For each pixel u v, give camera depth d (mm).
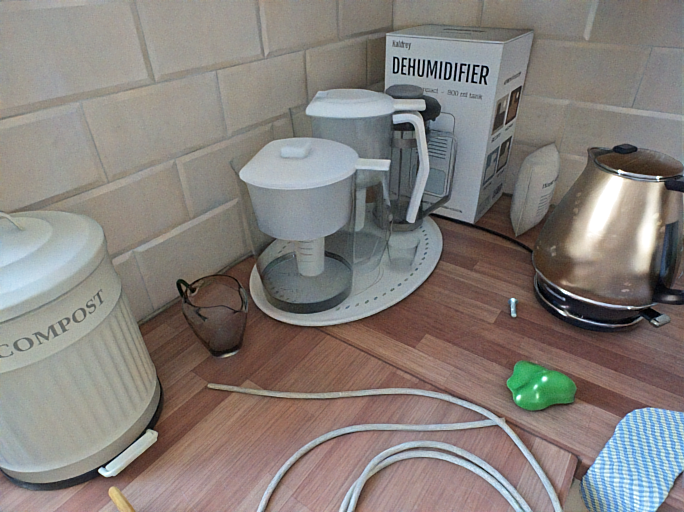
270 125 762
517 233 853
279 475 462
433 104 741
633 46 752
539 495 446
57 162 505
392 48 819
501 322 658
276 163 573
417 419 522
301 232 587
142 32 538
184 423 523
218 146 685
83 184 536
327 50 818
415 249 817
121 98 541
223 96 663
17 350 361
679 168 535
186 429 516
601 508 486
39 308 359
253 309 693
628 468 463
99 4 488
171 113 601
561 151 898
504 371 580
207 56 619
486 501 442
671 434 494
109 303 427
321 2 766
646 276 560
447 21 903
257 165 572
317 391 559
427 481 460
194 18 585
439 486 455
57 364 388
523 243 838
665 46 728
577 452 484
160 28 552
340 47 846
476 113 787
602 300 586
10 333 352
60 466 441
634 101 788
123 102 544
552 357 599
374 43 932
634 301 577
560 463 473
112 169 559
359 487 445
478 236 862
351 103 647
